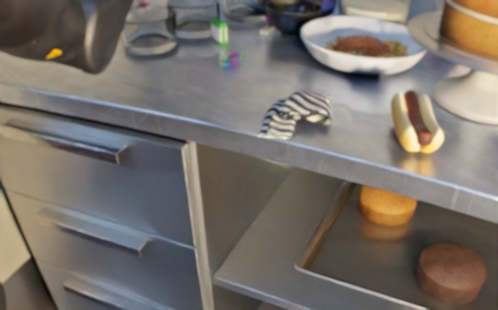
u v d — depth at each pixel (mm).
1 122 942
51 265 1268
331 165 695
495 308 1035
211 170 911
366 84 844
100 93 795
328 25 962
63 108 815
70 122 872
